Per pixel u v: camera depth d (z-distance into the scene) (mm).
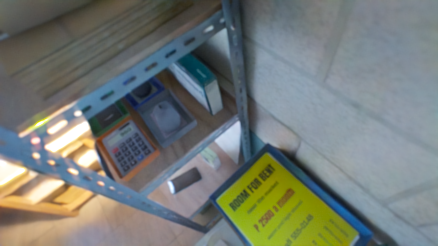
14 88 305
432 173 296
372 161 371
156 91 661
